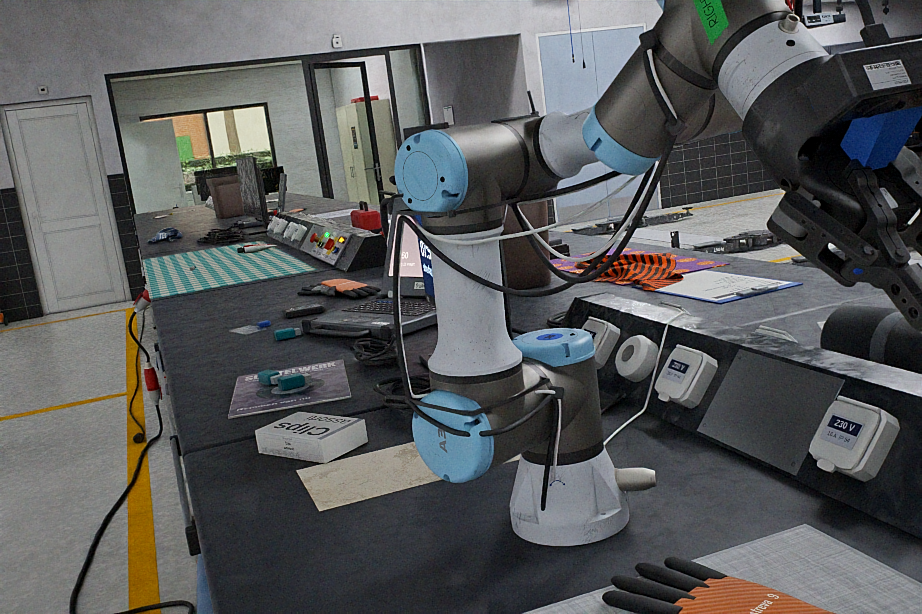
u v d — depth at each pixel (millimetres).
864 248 489
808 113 528
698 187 12412
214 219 6562
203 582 2660
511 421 851
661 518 974
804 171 524
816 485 995
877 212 501
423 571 926
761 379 1143
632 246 2845
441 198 787
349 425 1312
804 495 985
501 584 880
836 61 452
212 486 1242
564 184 11740
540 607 829
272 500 1165
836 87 456
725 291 2020
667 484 1058
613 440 1219
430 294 1857
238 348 2102
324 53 10501
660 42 623
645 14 11786
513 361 846
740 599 771
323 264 3365
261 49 10224
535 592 857
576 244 3042
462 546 969
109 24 9662
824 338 1340
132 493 4141
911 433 925
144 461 4569
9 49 9377
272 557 1002
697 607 771
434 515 1056
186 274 3585
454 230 808
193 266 3699
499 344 844
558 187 11717
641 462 1133
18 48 9404
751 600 767
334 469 1245
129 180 9978
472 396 835
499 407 841
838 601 776
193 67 10040
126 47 9750
